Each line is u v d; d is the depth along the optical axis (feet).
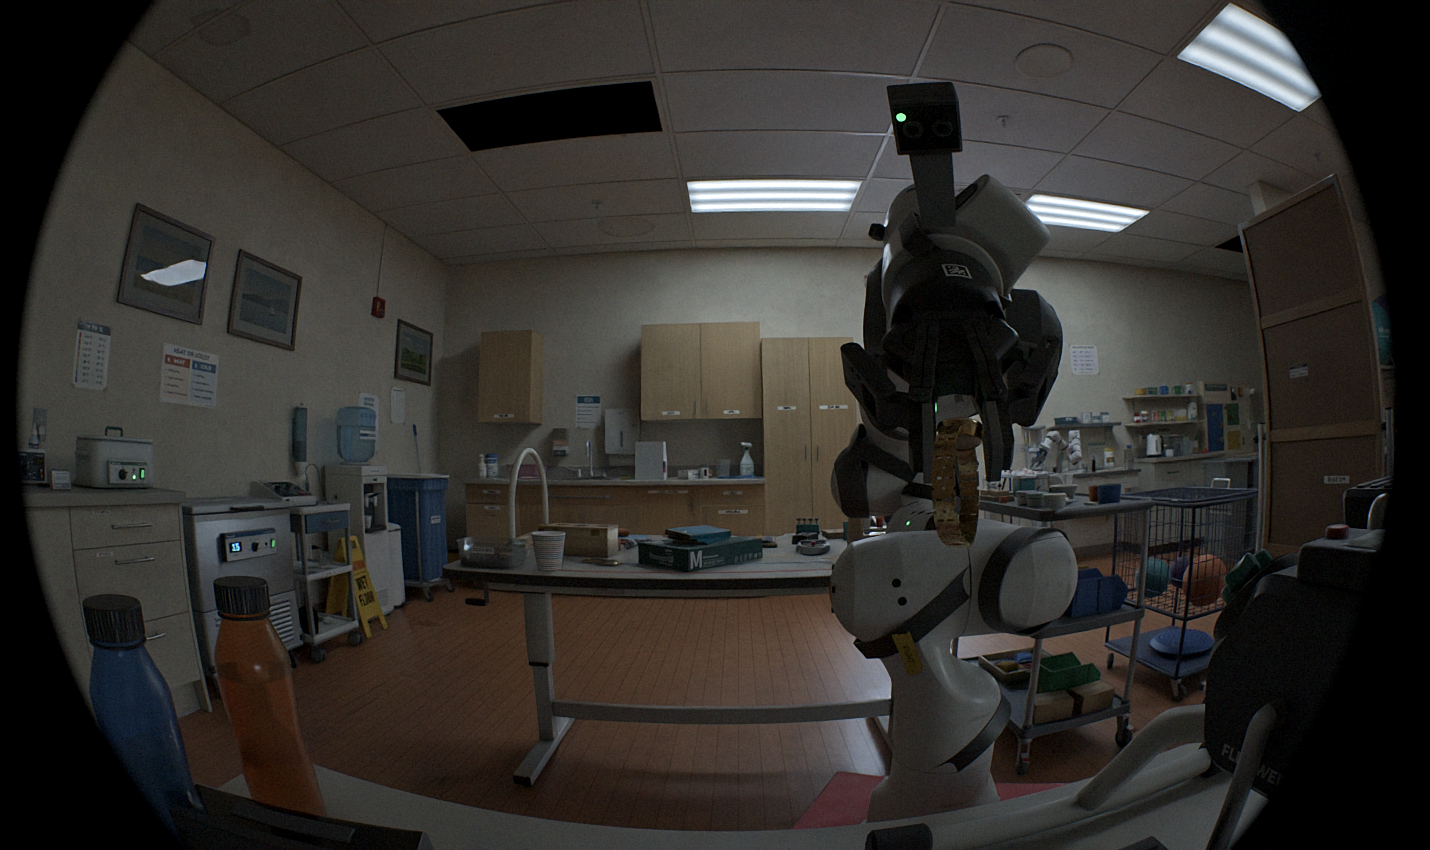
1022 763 4.821
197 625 5.560
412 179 11.521
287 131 8.515
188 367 7.230
